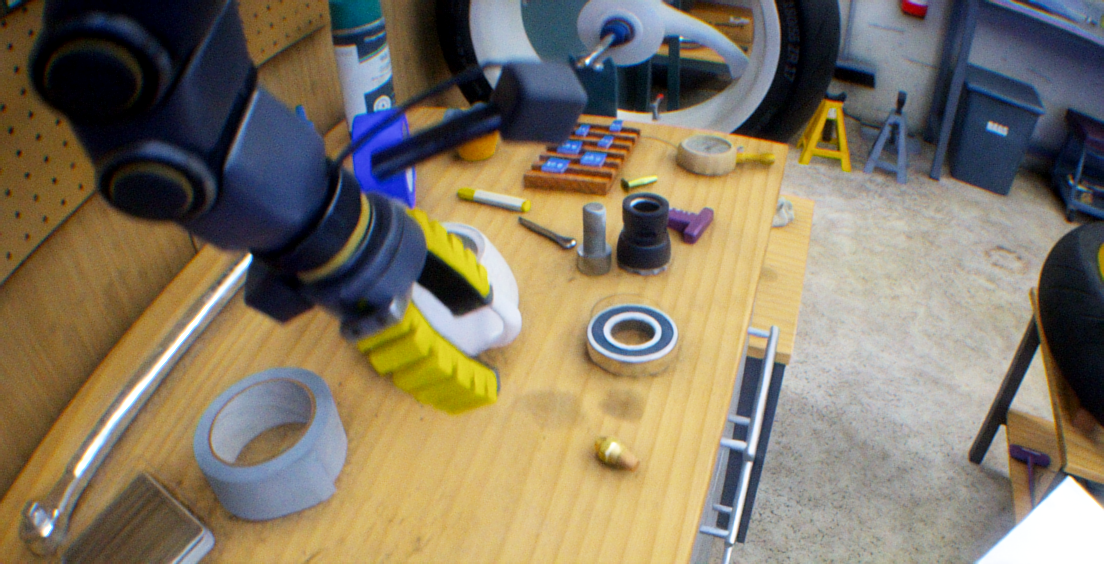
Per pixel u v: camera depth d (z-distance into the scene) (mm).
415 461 541
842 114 2329
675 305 638
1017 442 1512
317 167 219
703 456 545
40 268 509
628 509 519
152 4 107
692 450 548
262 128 192
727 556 963
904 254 2183
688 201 737
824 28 838
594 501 522
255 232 215
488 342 564
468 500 522
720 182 763
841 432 1747
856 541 1580
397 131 634
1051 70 2233
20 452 551
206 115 159
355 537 506
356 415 567
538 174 738
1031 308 2075
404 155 223
